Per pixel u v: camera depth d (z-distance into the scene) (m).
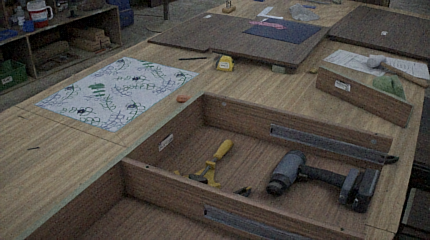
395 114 1.369
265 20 2.193
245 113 1.233
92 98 1.519
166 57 1.880
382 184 1.098
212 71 1.747
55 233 0.807
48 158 1.182
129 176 0.980
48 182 1.084
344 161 1.163
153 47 1.993
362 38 2.092
